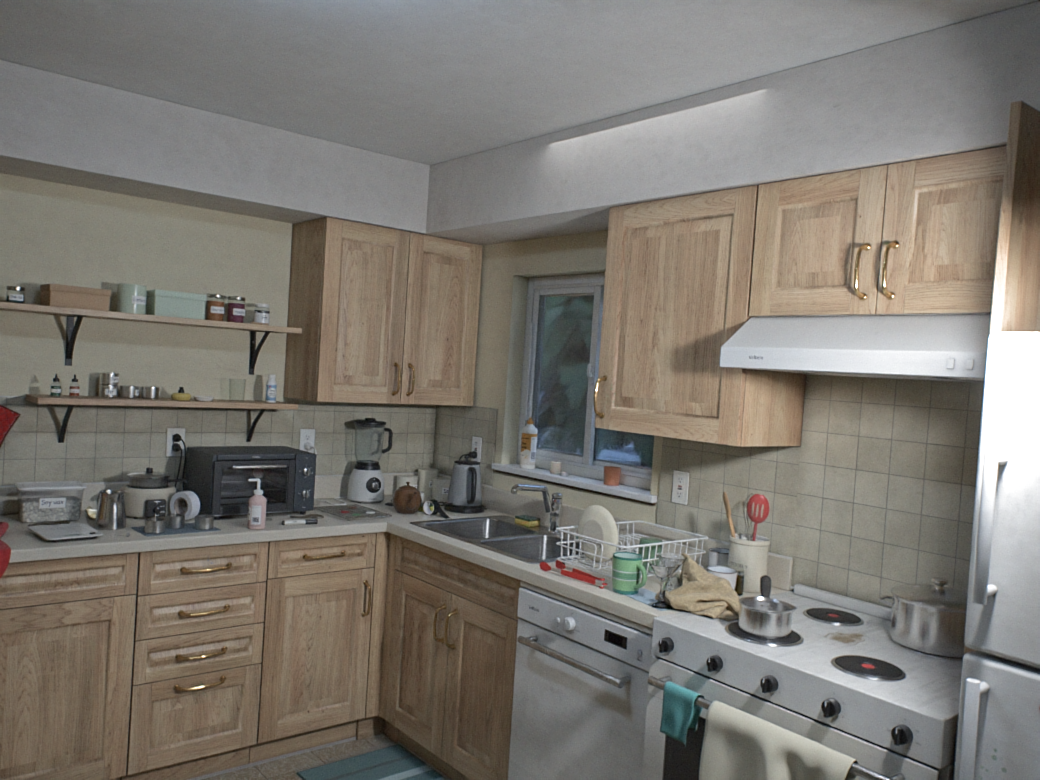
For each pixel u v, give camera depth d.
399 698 3.380
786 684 1.974
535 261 3.727
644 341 2.778
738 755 1.982
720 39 2.195
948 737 1.719
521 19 2.148
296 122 3.220
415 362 3.803
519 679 2.766
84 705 2.783
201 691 3.022
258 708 3.159
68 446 3.238
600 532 2.771
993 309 1.684
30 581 2.661
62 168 2.892
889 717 1.786
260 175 3.283
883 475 2.477
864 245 2.180
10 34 2.509
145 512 3.163
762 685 1.985
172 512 3.207
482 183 3.454
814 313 2.305
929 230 2.076
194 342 3.514
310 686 3.287
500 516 3.707
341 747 3.424
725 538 2.898
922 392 2.397
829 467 2.609
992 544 1.571
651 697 2.279
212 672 3.040
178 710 2.975
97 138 2.920
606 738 2.459
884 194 2.165
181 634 2.966
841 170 2.258
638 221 2.812
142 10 2.258
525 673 2.744
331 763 3.272
